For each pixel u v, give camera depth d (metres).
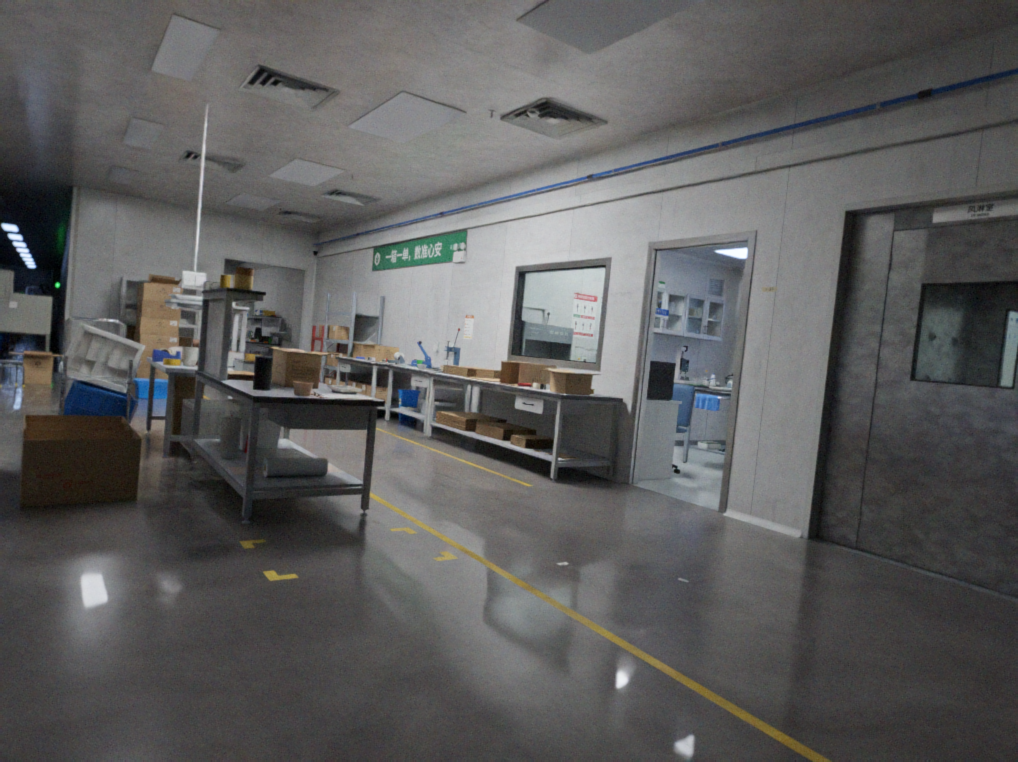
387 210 10.307
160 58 5.118
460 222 8.403
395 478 5.106
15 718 1.692
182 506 3.773
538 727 1.879
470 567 3.197
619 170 6.003
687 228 5.416
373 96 5.526
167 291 10.411
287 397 3.592
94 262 11.060
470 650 2.318
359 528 3.673
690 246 5.419
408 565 3.141
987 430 3.701
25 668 1.930
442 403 7.872
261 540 3.301
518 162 7.035
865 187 4.231
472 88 5.154
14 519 3.261
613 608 2.843
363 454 6.027
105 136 7.576
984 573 3.675
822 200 4.466
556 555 3.523
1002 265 3.684
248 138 7.106
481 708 1.950
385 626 2.447
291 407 3.641
